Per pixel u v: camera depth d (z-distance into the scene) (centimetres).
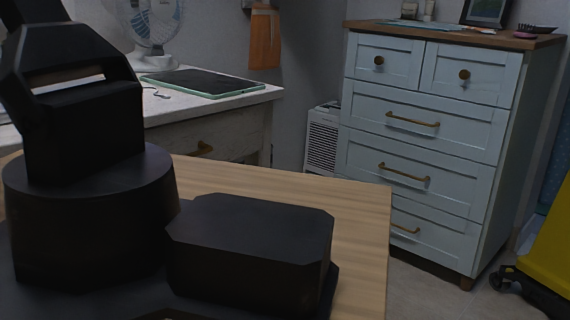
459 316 147.5
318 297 31.5
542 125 169.8
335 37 210.7
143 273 34.3
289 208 36.6
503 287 158.3
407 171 160.6
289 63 190.4
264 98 99.7
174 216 37.1
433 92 147.1
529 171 176.5
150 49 116.3
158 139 81.8
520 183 170.6
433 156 152.3
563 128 189.9
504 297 158.1
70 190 31.3
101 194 31.0
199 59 153.7
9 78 29.3
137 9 115.3
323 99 217.0
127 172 34.6
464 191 148.9
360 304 34.4
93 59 34.5
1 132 65.9
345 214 47.8
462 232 152.6
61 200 30.3
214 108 89.2
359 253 40.9
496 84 134.9
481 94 137.6
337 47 214.1
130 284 33.7
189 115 84.9
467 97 140.5
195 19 148.0
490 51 133.2
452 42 141.5
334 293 35.2
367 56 160.2
